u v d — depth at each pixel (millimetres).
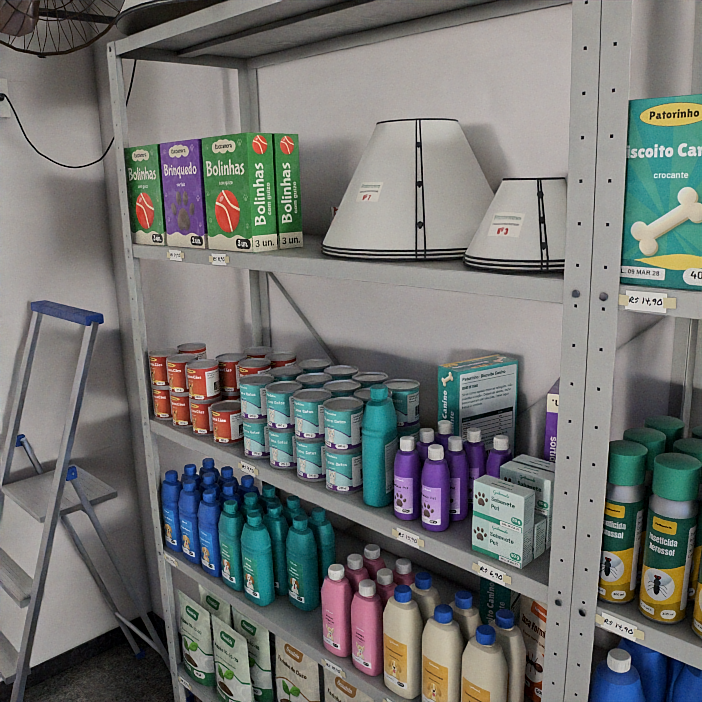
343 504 1251
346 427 1250
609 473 887
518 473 1072
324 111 1650
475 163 1186
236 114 1886
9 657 2056
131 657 2721
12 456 2260
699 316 756
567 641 956
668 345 1177
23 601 1974
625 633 891
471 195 1143
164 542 1846
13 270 2310
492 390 1335
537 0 1213
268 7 1277
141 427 2642
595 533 894
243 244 1337
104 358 2592
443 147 1146
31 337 2254
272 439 1396
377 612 1290
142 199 1579
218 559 1661
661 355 1189
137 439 2686
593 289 835
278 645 1704
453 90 1386
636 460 868
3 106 2173
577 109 806
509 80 1294
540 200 946
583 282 843
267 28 1413
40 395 2439
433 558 1672
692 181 746
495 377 1332
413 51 1436
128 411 2695
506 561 1030
